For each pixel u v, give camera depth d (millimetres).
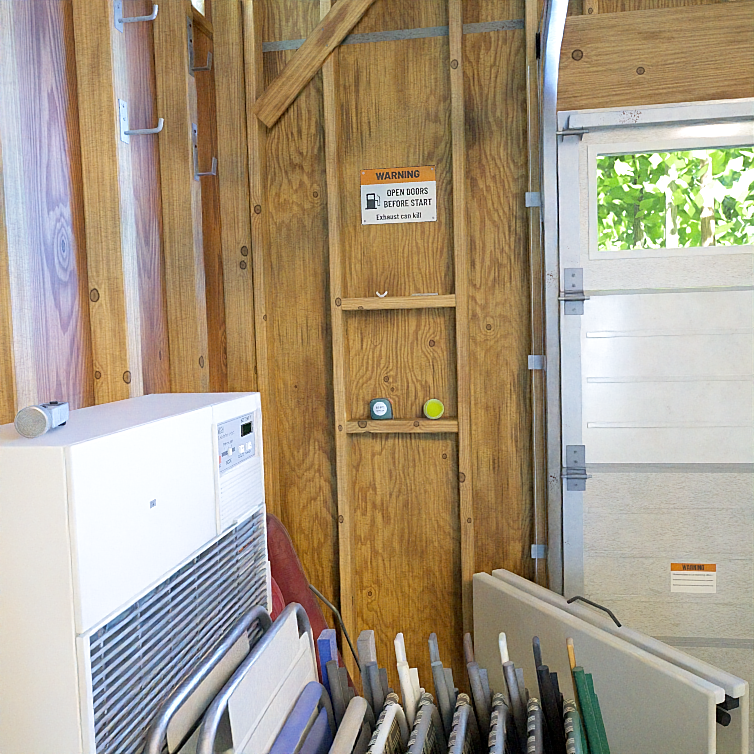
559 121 2361
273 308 2707
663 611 2422
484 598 2395
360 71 2598
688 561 2397
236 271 2588
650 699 1788
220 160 2568
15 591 1049
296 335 2701
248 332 2597
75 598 1036
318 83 2623
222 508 1525
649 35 2362
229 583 1632
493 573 2473
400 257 2623
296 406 2720
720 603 2389
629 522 2416
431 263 2608
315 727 1652
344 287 2618
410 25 2561
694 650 2417
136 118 2017
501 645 1722
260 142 2604
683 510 2383
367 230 2634
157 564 1258
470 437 2549
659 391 2371
